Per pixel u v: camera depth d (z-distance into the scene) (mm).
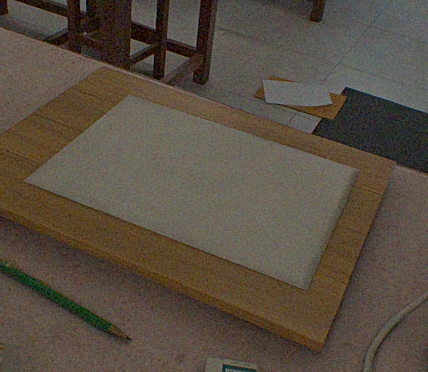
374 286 587
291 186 658
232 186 646
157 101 770
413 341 538
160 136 706
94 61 888
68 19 2466
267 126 751
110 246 555
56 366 478
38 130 689
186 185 639
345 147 733
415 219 676
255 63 2952
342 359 514
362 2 3799
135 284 555
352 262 574
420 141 2537
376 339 528
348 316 553
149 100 769
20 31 2943
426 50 3311
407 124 2638
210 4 2502
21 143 666
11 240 581
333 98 2744
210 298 524
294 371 499
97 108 741
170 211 603
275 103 2659
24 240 583
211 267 548
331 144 735
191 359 497
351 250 588
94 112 733
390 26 3531
